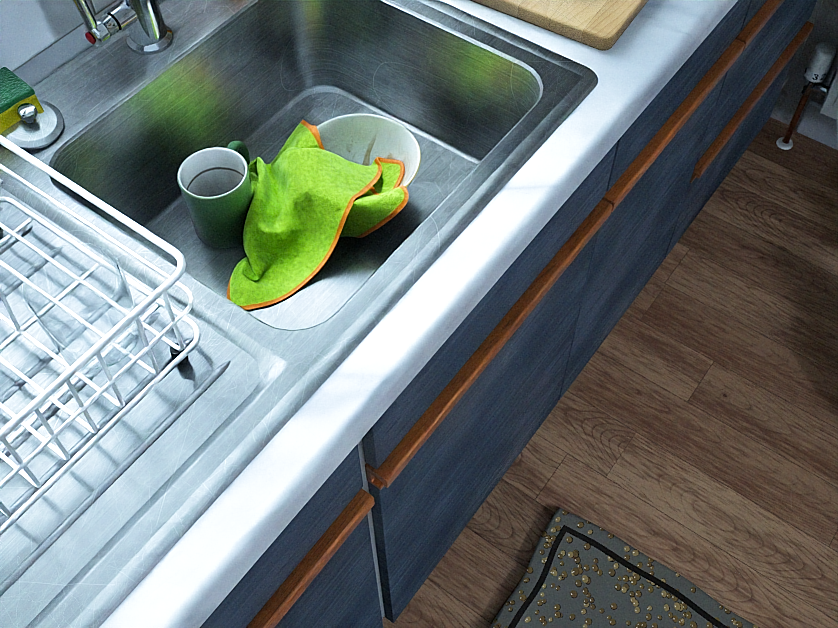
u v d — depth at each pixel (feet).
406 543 4.139
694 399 6.049
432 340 2.808
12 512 2.480
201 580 2.362
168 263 2.938
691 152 5.059
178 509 2.464
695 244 6.786
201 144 3.815
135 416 2.649
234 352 2.769
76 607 2.318
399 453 3.335
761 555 5.449
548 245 3.641
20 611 2.335
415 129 4.060
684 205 5.693
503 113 3.685
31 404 2.198
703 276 6.619
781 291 6.537
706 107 4.799
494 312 3.487
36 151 3.225
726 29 4.307
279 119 4.111
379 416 2.750
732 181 7.136
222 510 2.469
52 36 3.543
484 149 3.887
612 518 5.589
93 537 2.444
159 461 2.568
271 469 2.536
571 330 4.783
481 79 3.640
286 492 2.502
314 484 2.585
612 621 5.202
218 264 3.650
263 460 2.552
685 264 6.682
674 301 6.497
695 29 3.587
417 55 3.772
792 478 5.725
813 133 7.336
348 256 3.666
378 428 3.052
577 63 3.449
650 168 4.436
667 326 6.378
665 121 4.216
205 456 2.552
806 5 5.740
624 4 3.561
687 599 5.240
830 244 6.773
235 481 2.517
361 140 3.873
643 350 6.269
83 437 2.605
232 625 2.842
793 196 7.042
